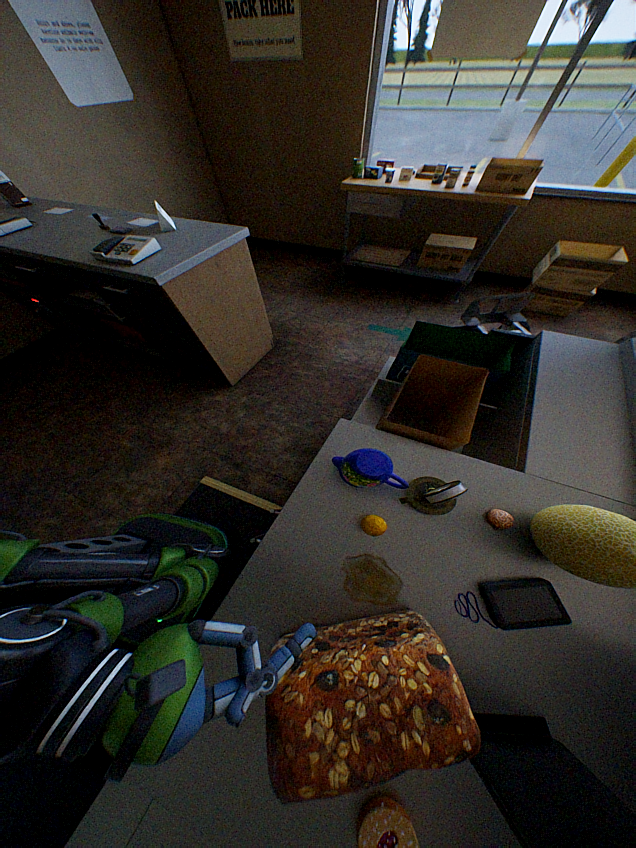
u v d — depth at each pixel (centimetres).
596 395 63.7
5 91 133.5
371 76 163.5
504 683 35.0
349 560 43.8
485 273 242.2
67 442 151.3
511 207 158.4
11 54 130.0
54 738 15.6
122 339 189.5
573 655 36.4
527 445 56.3
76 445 150.0
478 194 156.1
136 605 28.1
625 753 31.3
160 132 197.4
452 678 28.2
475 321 169.6
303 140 201.5
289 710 26.4
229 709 19.0
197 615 96.9
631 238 185.5
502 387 84.8
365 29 146.7
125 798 30.1
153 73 178.2
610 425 58.5
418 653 29.6
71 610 22.7
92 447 149.0
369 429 59.1
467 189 161.5
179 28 171.7
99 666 18.6
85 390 175.2
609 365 69.6
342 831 28.5
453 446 55.3
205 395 170.6
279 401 166.5
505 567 42.8
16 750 15.2
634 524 35.2
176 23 170.1
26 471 141.0
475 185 166.1
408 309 223.9
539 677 35.2
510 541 45.1
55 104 149.0
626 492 49.7
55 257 103.0
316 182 224.4
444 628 38.4
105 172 181.5
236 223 288.8
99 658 19.4
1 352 179.9
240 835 28.5
